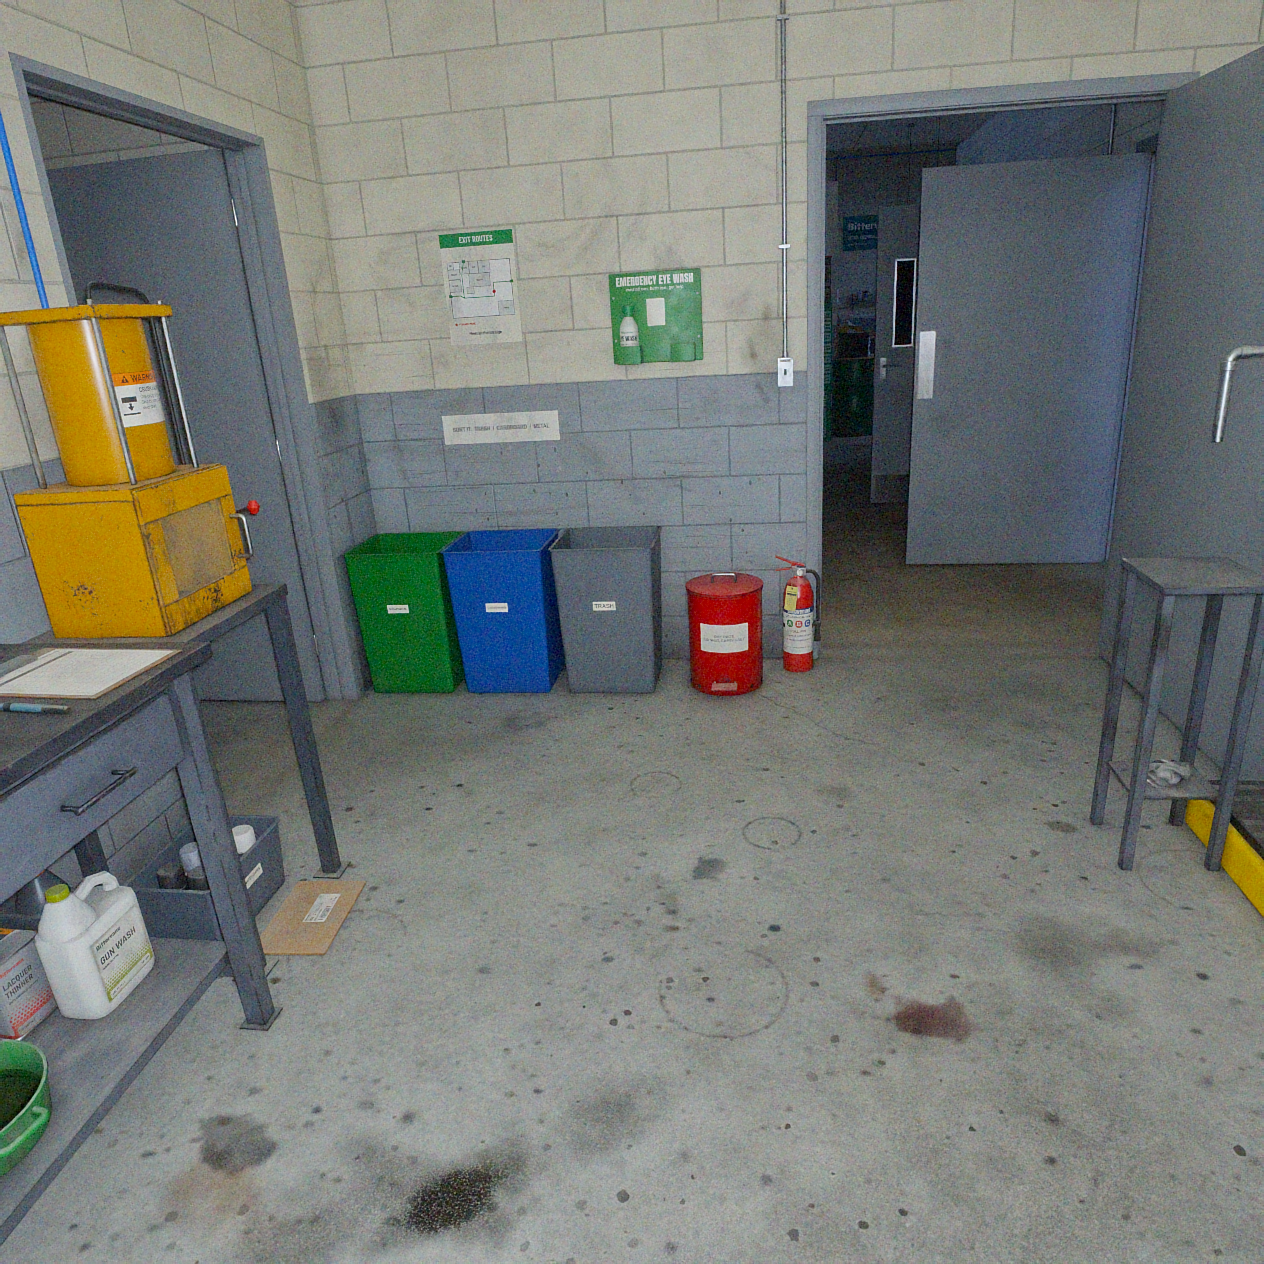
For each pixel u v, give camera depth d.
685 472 3.636
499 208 3.373
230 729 3.486
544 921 2.255
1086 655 3.694
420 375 3.636
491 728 3.360
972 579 4.787
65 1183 1.600
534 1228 1.479
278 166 3.102
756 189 3.237
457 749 3.208
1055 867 2.339
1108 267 4.411
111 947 1.737
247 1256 1.455
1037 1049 1.773
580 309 3.465
